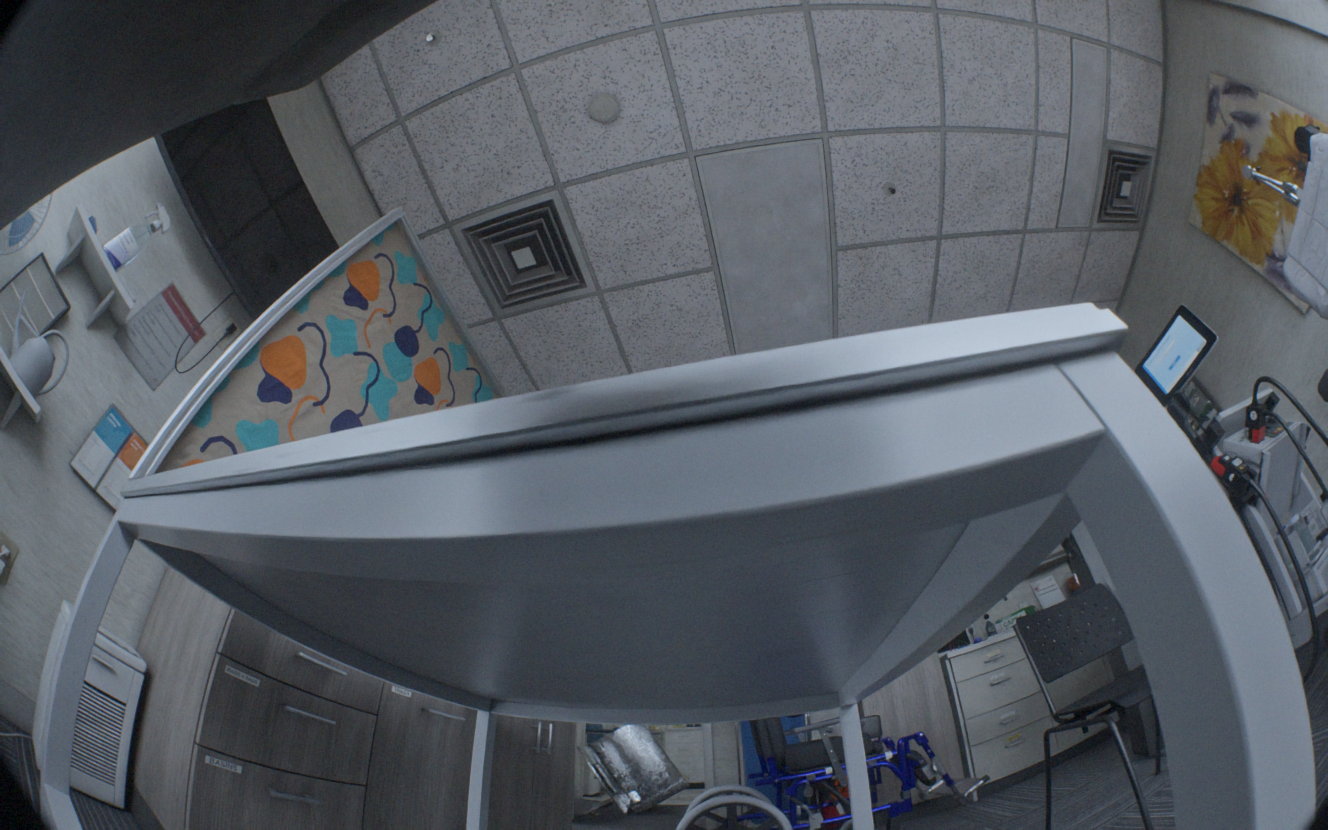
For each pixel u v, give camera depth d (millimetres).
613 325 2359
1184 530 73
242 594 427
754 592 289
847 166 1728
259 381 594
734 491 135
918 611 334
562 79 1445
